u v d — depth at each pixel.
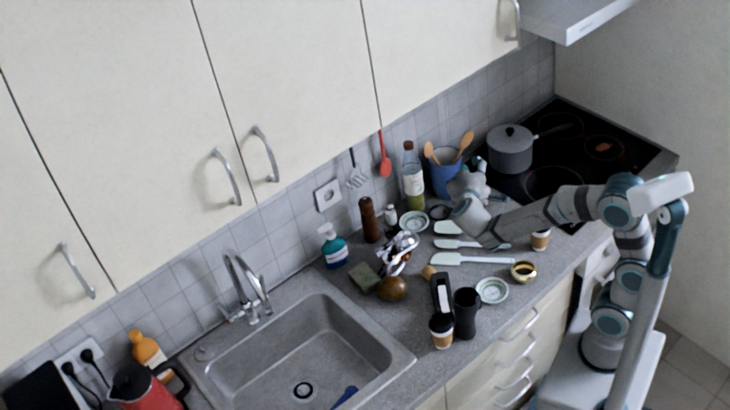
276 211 1.850
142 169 1.131
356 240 2.084
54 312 1.135
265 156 1.307
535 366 2.209
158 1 0.996
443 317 1.671
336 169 1.927
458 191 1.716
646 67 2.062
